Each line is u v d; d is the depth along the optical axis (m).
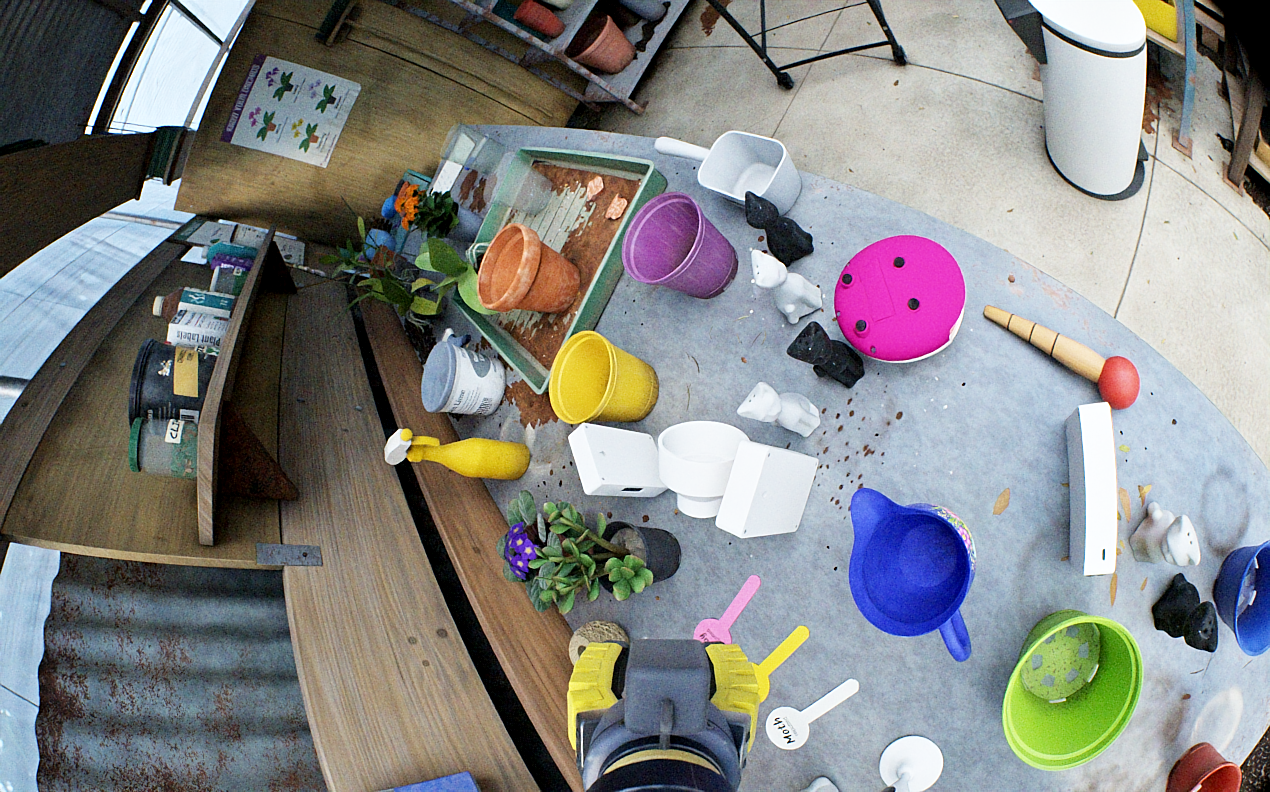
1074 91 0.411
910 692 0.345
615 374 0.554
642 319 0.669
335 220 1.999
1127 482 0.218
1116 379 0.210
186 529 0.486
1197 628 0.100
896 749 0.333
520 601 0.707
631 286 0.693
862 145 1.192
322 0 1.235
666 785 0.092
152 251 1.047
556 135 0.923
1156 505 0.183
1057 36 0.325
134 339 0.696
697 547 0.559
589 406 0.657
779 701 0.447
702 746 0.118
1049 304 0.282
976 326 0.341
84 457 0.426
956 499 0.347
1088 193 0.643
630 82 1.887
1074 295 0.261
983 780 0.261
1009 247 0.865
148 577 0.474
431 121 1.947
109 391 0.551
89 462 0.429
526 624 0.670
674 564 0.563
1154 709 0.143
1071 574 0.251
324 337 1.194
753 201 0.417
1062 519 0.266
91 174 0.668
